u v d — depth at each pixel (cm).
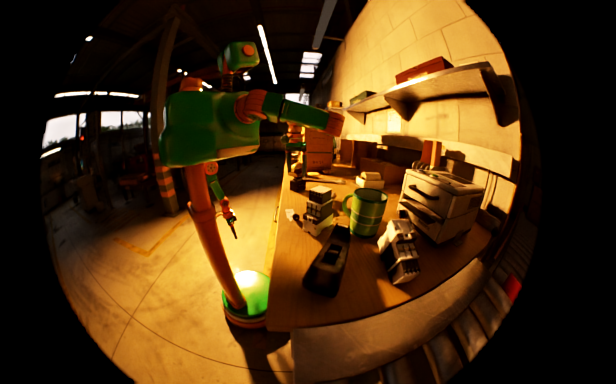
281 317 15.9
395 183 73.7
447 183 22.5
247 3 200.3
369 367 6.6
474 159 27.9
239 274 85.2
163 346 27.8
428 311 11.1
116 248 85.9
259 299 68.3
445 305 10.1
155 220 162.7
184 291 76.2
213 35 327.9
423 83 37.4
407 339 8.5
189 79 28.9
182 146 28.0
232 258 120.2
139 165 200.2
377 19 60.6
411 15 28.5
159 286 71.5
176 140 26.6
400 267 18.2
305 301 18.6
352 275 22.9
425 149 50.4
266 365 37.7
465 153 32.6
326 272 18.9
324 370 7.7
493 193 19.8
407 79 48.9
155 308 51.7
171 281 80.8
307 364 8.8
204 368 26.4
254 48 38.4
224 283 52.5
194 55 426.2
